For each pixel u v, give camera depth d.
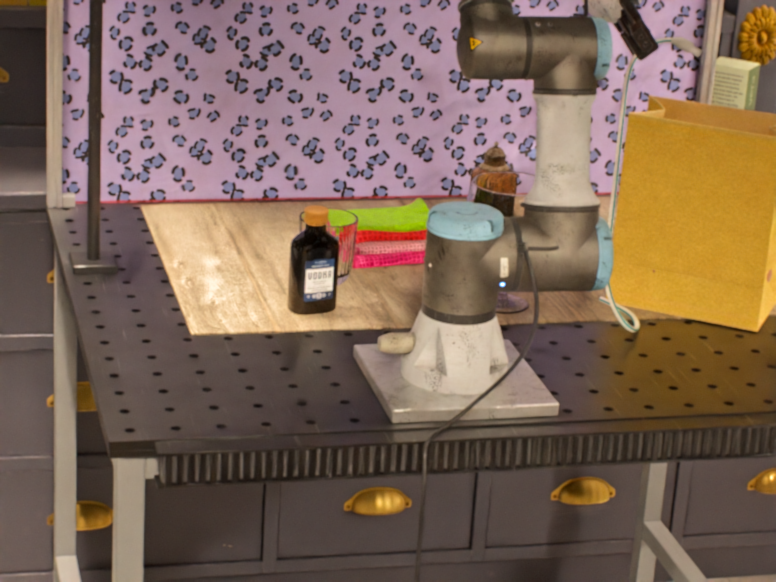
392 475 2.273
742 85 3.380
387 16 2.988
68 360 3.016
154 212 2.951
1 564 3.283
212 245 2.830
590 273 2.350
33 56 3.217
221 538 3.359
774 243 2.699
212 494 3.326
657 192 2.642
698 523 3.568
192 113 2.968
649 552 3.393
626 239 2.678
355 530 3.413
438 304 2.338
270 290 2.675
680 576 3.214
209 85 2.959
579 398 2.401
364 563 3.434
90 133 2.651
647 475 3.343
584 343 2.571
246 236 2.875
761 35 3.465
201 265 2.750
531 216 2.350
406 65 3.022
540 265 2.331
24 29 3.198
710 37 3.105
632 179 2.651
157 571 3.348
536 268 2.332
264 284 2.695
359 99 3.024
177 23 2.915
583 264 2.343
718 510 3.568
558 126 2.330
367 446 2.252
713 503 3.560
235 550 3.373
